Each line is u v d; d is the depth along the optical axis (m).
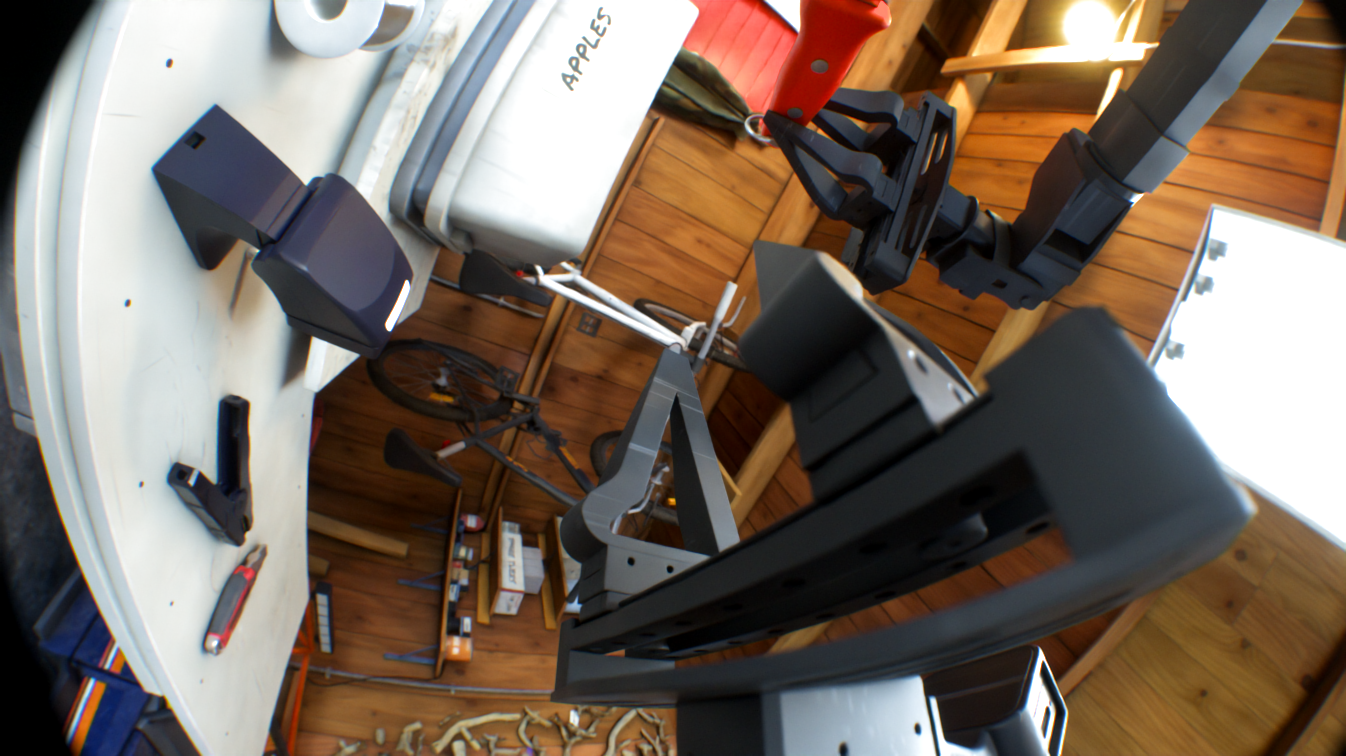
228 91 0.133
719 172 2.097
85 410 0.096
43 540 0.388
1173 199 0.866
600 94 0.479
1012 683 0.089
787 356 0.061
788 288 0.062
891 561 0.067
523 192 0.468
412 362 1.930
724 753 0.056
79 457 0.098
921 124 0.228
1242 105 0.640
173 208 0.127
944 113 0.233
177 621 0.182
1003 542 0.055
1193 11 0.088
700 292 2.374
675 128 1.913
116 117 0.070
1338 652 0.459
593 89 0.472
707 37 1.741
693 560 0.118
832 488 0.053
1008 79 2.382
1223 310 0.632
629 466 0.122
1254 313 0.564
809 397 0.062
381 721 1.185
